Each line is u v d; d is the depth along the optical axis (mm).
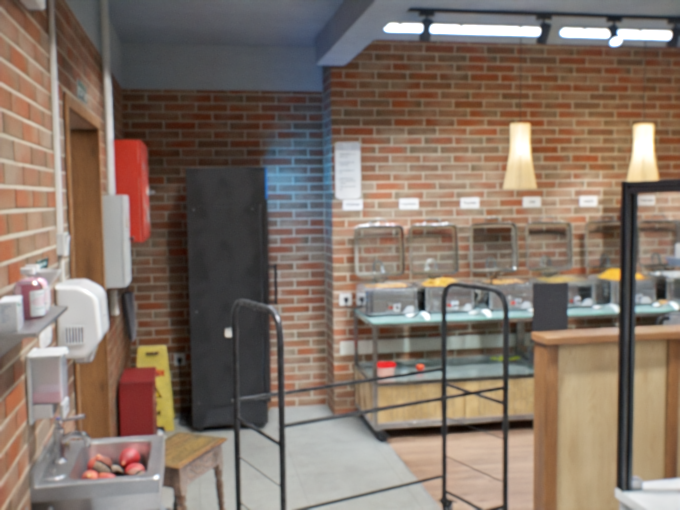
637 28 5565
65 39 3272
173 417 6080
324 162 6202
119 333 5191
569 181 6251
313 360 6346
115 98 5365
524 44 6093
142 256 6031
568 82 6185
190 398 6186
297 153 6191
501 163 6137
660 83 6331
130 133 5944
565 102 6193
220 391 5672
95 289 2977
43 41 2754
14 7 2307
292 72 6133
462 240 6124
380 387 5390
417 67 5950
